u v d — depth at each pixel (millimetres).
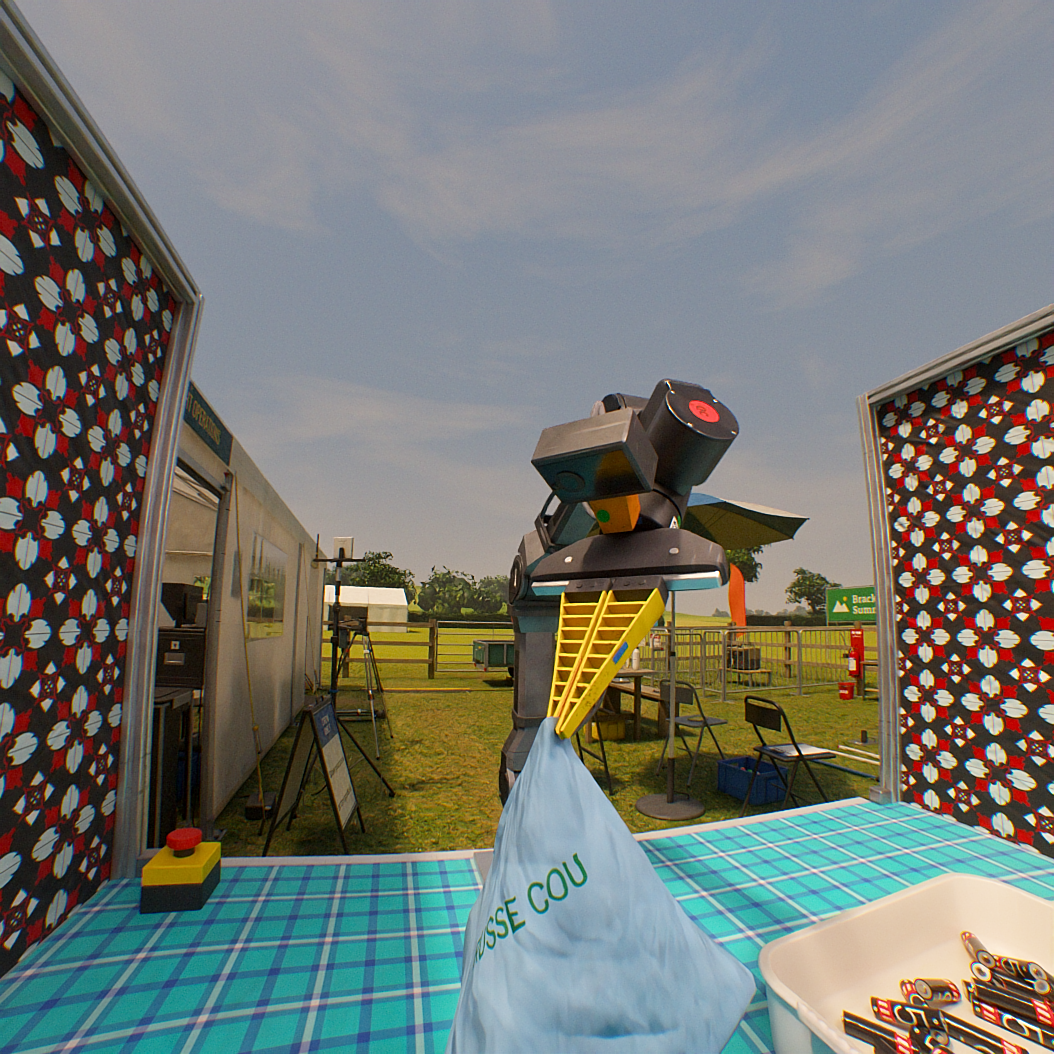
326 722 2557
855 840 739
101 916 512
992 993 390
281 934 502
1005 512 752
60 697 488
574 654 298
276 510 3998
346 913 551
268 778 3489
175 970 439
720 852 726
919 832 756
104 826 569
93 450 528
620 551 347
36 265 422
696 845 756
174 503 7909
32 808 451
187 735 2709
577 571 353
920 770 864
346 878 634
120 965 443
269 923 519
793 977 390
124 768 601
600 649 299
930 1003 406
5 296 393
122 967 440
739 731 5414
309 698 7106
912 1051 352
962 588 816
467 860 709
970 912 483
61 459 475
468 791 3496
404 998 420
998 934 472
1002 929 471
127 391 588
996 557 763
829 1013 390
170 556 7764
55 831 484
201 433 2134
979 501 793
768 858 697
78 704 518
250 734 3475
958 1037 371
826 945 409
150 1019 386
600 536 372
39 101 406
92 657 544
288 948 480
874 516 983
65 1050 361
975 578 795
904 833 755
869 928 432
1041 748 689
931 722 853
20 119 400
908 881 612
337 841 2518
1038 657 699
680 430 337
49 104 414
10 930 434
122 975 431
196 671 2895
